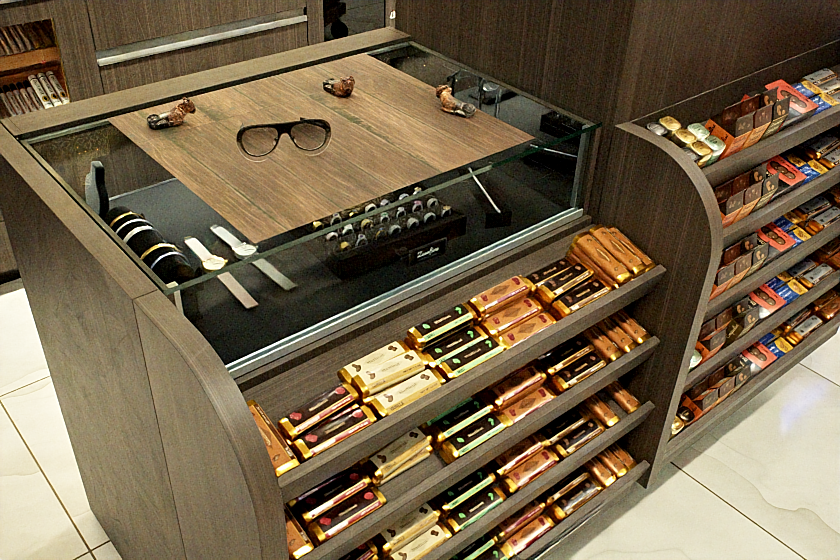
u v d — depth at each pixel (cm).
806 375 238.9
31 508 192.2
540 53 152.3
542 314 136.2
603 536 191.0
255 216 116.6
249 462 90.8
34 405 219.2
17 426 212.9
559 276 140.3
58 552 182.9
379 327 129.4
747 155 151.9
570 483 161.6
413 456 128.4
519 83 159.1
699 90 158.6
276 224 115.1
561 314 135.9
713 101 162.9
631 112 147.0
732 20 154.6
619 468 166.2
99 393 136.0
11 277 262.8
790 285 193.5
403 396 117.5
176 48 253.7
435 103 150.2
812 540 192.0
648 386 161.1
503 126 143.2
